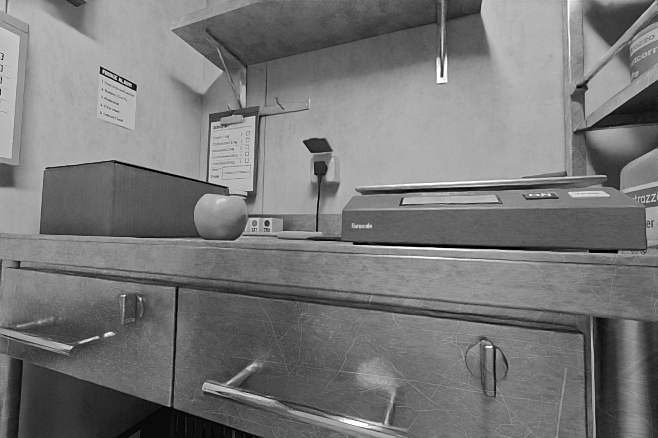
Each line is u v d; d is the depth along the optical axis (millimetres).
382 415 247
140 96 892
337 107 926
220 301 341
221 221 391
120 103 834
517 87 747
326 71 947
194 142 1095
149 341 379
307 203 946
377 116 877
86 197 563
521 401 229
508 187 370
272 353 312
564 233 280
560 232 282
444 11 717
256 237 798
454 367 248
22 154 636
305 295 326
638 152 653
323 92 947
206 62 1138
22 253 462
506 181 355
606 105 574
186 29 875
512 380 232
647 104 575
